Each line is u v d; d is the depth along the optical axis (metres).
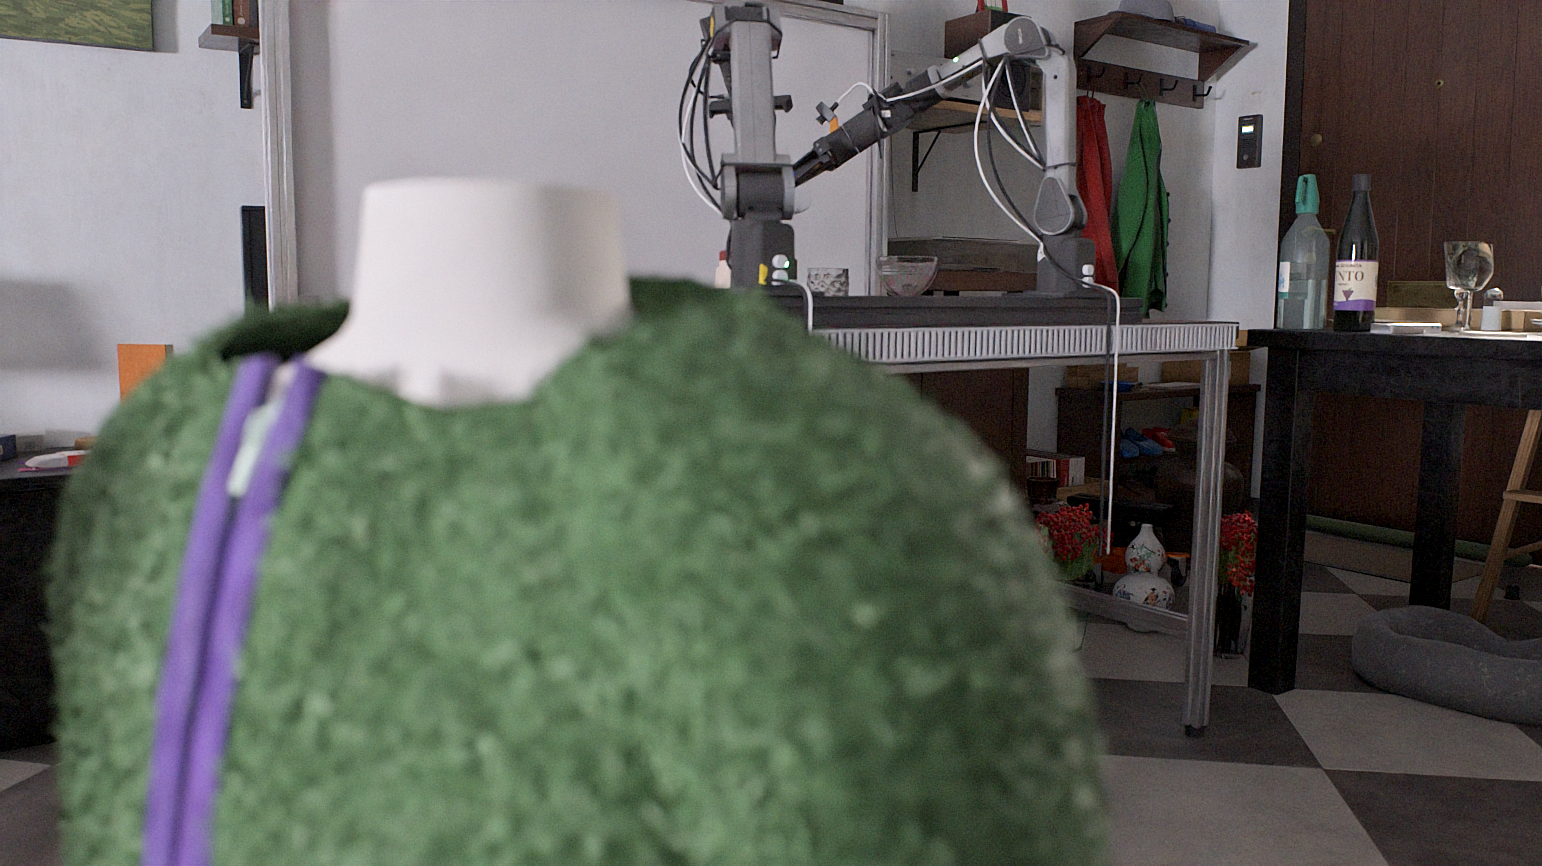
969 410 3.205
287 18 1.996
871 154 2.804
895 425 0.354
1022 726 0.330
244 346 0.506
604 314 0.421
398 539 0.332
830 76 2.728
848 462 0.314
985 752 0.309
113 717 0.394
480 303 0.400
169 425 0.443
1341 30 3.904
